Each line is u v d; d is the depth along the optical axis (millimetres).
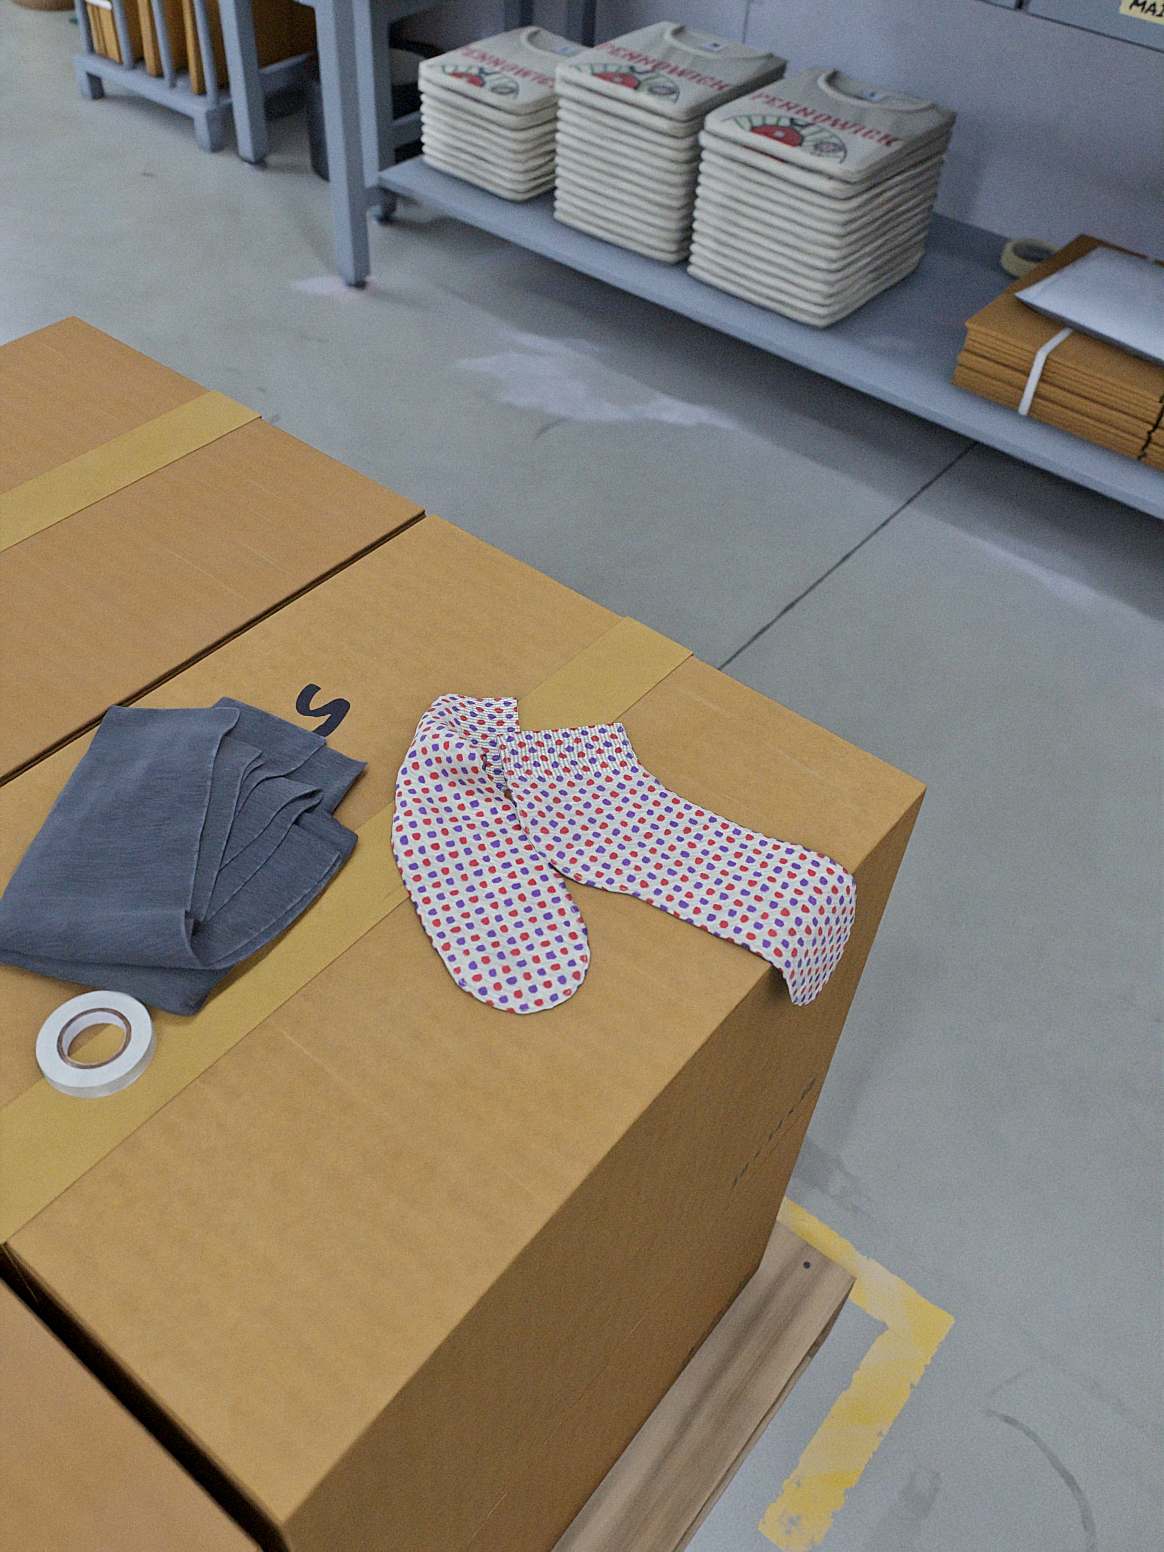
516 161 2333
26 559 795
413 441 2206
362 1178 540
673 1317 909
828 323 2121
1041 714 1834
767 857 662
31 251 2581
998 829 1684
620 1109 567
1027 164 2351
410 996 600
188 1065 570
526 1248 529
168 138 2969
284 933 620
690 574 2004
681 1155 672
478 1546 756
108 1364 516
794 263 2081
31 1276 515
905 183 2083
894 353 2087
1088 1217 1333
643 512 2105
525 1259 534
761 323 2130
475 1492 677
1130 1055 1466
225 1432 472
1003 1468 1169
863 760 717
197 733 683
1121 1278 1292
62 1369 484
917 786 706
